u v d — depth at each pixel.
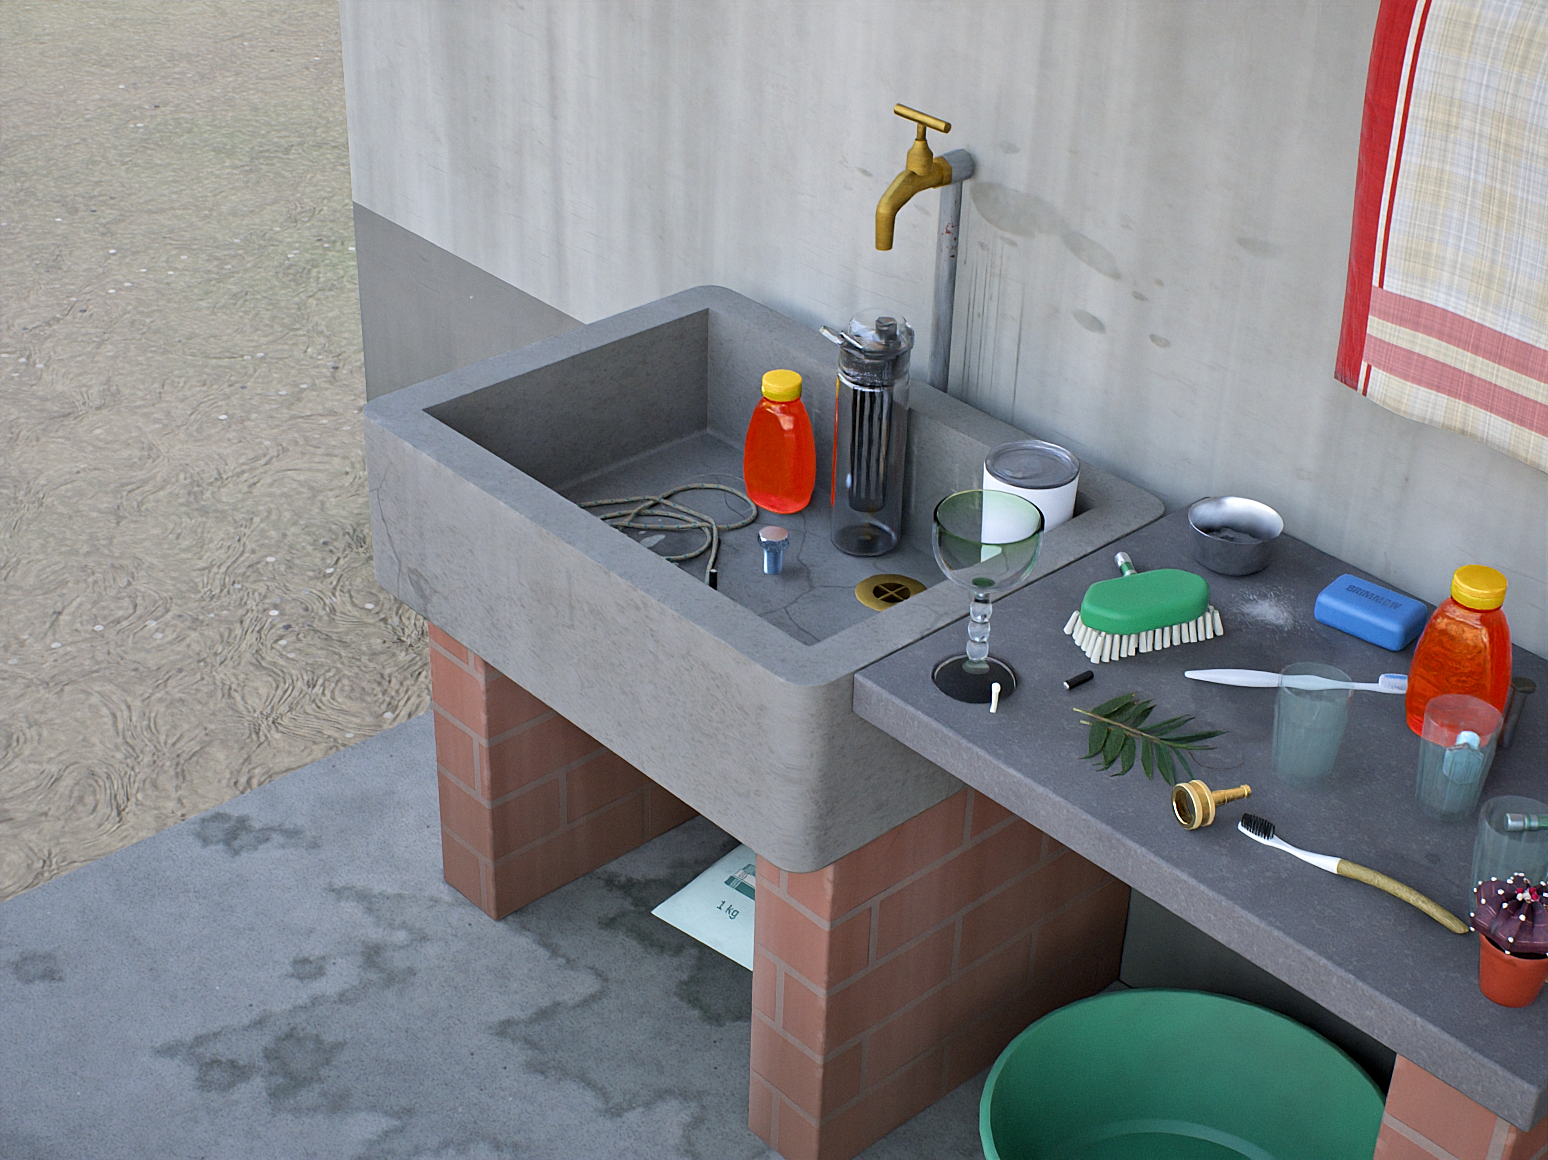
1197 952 2.401
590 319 2.834
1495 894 1.541
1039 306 2.252
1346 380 1.901
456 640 2.282
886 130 2.328
